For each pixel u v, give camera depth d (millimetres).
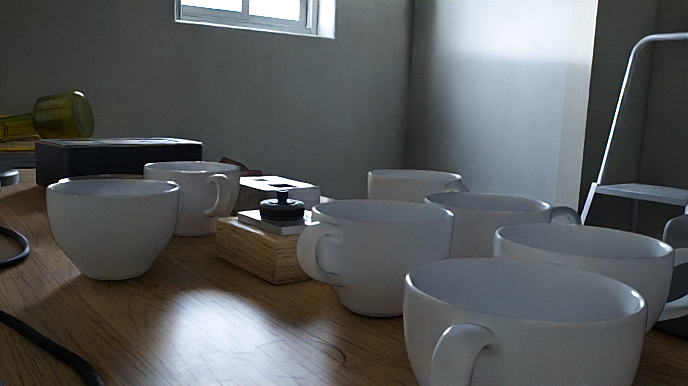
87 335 362
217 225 543
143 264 469
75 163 831
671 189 2203
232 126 2564
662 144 2524
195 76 2444
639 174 2603
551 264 294
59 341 352
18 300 417
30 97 2123
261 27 2720
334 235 383
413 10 3022
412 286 249
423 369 242
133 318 392
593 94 2342
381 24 2925
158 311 407
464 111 2808
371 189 627
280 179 765
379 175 667
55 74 2157
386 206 463
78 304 414
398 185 601
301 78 2719
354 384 314
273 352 349
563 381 216
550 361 214
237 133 2581
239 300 435
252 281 481
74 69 2190
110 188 515
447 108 2889
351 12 2819
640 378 335
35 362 324
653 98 2543
